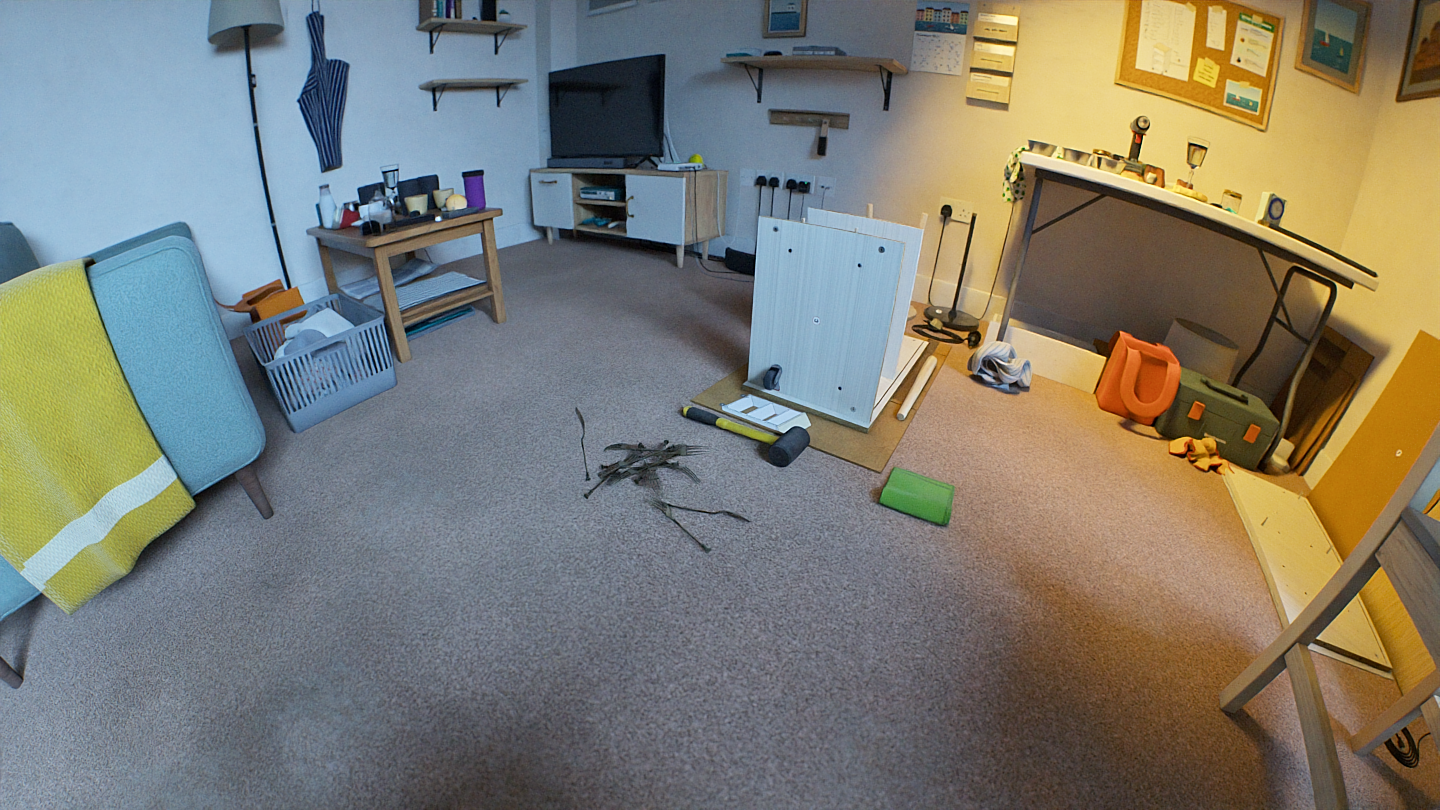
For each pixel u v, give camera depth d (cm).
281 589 63.3
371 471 92.9
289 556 69.6
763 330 121.5
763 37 190.7
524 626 66.6
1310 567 71.9
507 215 273.6
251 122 131.1
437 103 202.8
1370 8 53.2
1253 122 103.1
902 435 116.8
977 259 192.2
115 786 26.2
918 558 83.1
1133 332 166.3
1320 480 93.8
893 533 88.4
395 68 177.1
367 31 155.8
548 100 251.0
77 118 65.9
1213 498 98.6
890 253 95.6
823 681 62.7
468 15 193.9
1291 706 47.6
